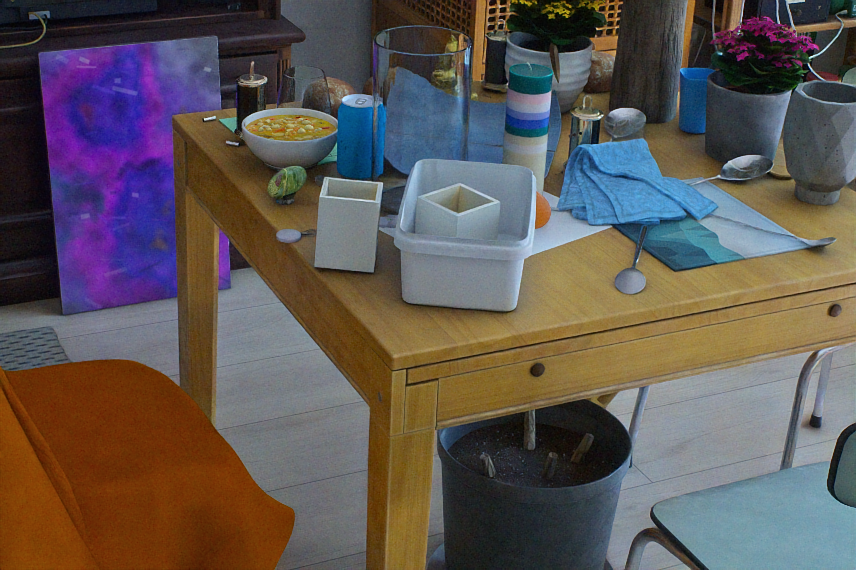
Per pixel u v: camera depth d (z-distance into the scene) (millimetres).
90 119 3479
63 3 3531
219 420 3208
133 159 3548
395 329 1984
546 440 2712
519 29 2688
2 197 3526
